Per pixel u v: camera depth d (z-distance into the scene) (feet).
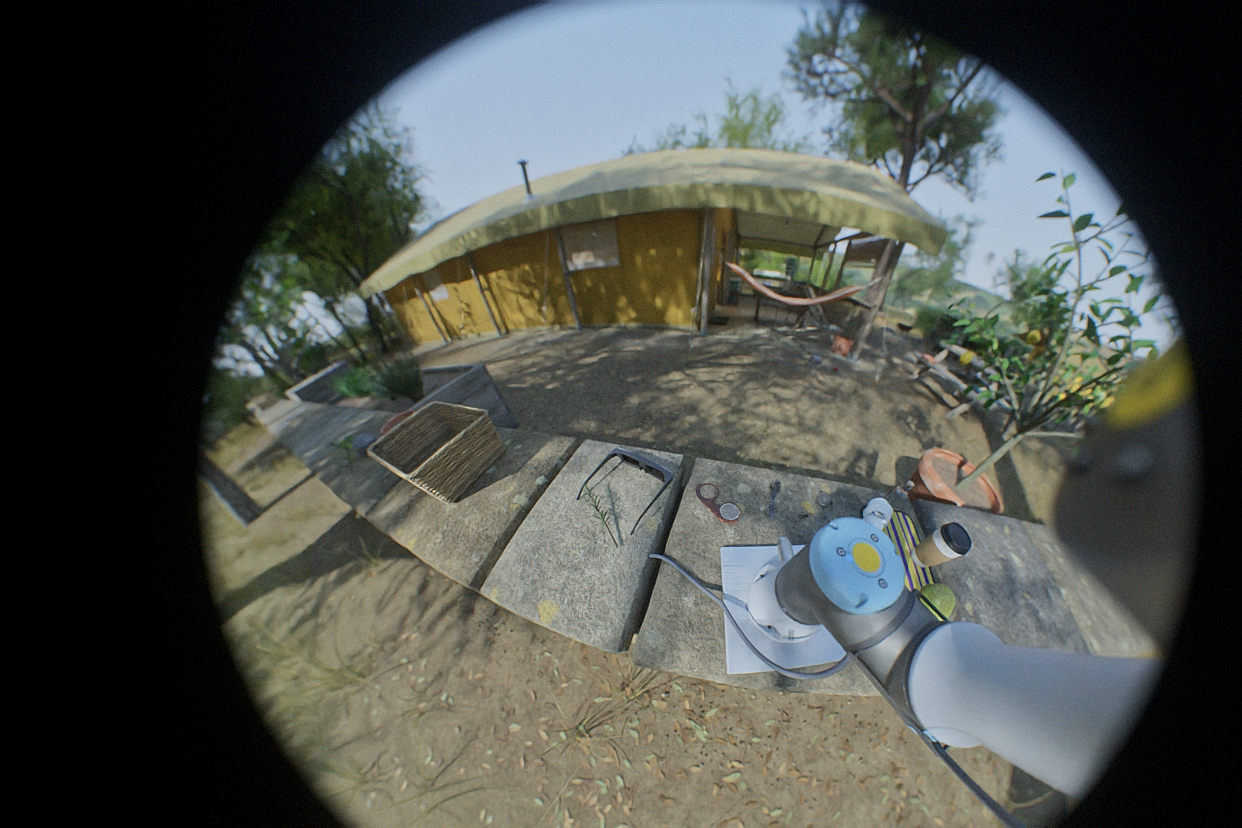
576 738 1.829
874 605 0.467
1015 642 0.801
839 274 13.113
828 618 0.575
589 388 7.289
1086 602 0.835
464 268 10.256
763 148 17.582
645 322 12.581
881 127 15.958
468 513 1.334
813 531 1.388
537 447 1.820
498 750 1.606
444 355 11.827
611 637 0.954
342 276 10.661
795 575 0.695
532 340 12.013
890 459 5.467
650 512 1.443
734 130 15.911
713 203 6.600
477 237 7.823
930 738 0.337
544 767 1.599
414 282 10.315
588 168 10.065
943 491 2.909
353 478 1.440
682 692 2.349
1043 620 0.842
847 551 0.562
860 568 0.528
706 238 8.281
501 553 1.251
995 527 1.395
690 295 10.991
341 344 12.449
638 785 1.615
